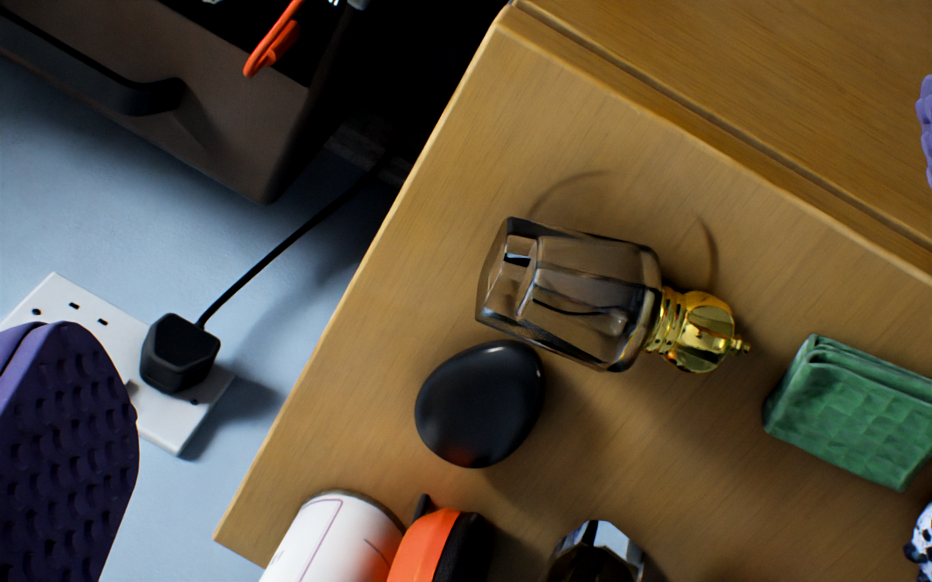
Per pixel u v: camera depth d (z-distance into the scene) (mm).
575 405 637
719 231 561
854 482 615
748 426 614
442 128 571
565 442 652
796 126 588
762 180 543
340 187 1121
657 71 565
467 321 627
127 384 853
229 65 847
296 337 969
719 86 582
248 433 884
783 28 664
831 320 570
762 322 580
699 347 552
